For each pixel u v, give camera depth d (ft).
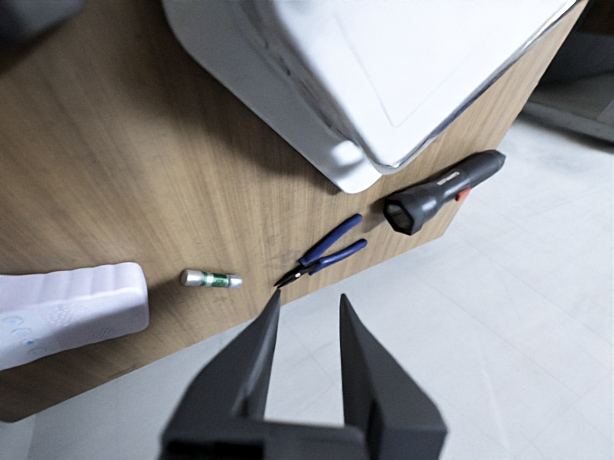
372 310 1.187
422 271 1.359
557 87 4.164
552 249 1.495
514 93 0.830
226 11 0.326
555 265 1.406
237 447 0.242
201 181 0.530
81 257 0.519
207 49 0.345
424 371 1.000
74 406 0.896
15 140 0.359
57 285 0.487
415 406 0.263
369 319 1.154
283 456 0.217
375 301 1.222
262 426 0.235
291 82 0.411
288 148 0.574
